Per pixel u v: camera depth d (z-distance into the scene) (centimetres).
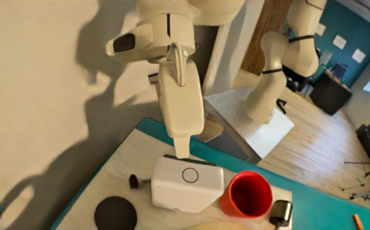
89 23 25.3
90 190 27.2
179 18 15.9
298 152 132.4
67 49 23.5
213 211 29.1
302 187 35.6
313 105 236.3
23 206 19.8
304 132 161.5
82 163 41.7
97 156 49.3
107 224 22.4
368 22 152.4
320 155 133.5
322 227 24.7
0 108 13.4
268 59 47.8
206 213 28.6
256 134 55.3
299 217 27.9
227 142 97.1
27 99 18.5
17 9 10.4
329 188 98.6
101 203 25.3
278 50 42.7
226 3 13.9
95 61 32.9
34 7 12.6
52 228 18.4
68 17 19.8
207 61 101.1
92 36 28.1
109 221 23.0
